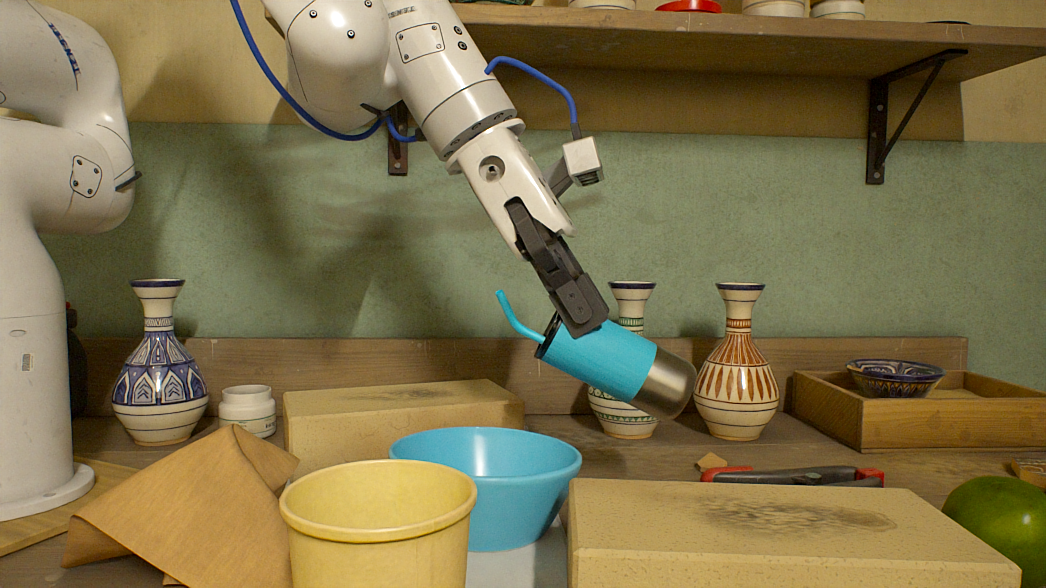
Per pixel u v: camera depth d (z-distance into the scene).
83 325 0.855
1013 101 0.931
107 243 0.849
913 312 0.940
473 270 0.888
